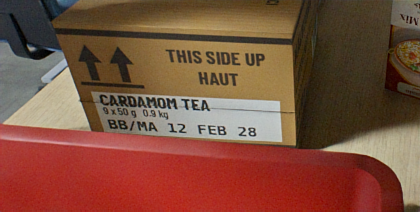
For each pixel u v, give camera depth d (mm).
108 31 383
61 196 272
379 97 537
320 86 554
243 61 390
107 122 440
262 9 409
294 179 247
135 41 386
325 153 249
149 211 271
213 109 423
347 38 662
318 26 694
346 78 571
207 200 261
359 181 243
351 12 739
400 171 433
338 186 246
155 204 267
